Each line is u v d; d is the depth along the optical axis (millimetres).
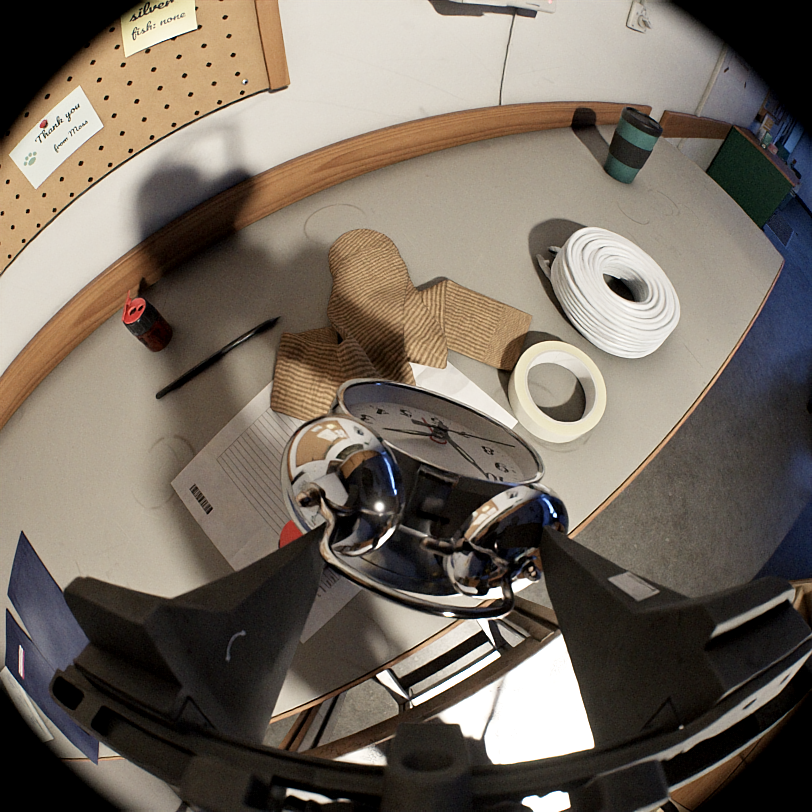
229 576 82
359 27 267
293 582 95
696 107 675
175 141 287
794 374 1468
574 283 368
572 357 369
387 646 297
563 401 378
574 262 371
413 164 508
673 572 1127
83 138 182
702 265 470
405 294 398
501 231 458
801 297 1756
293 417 359
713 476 1255
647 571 1135
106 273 353
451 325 399
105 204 286
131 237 353
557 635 292
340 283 412
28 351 321
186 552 317
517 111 505
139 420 361
